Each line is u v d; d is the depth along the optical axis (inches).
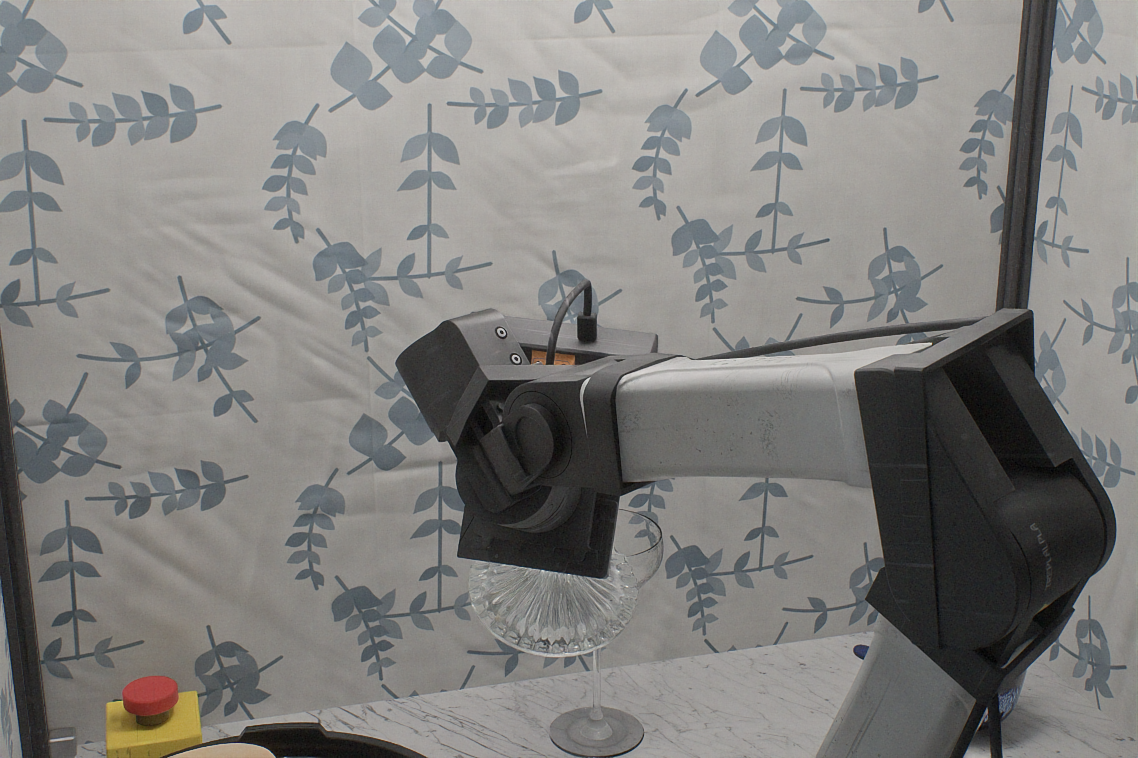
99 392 45.29
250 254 45.28
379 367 47.41
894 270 51.32
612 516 38.63
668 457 30.36
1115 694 49.39
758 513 52.69
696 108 47.71
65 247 43.80
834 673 52.56
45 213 43.37
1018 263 51.64
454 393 34.61
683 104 47.56
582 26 45.96
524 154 46.65
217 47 43.30
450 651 51.03
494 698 51.01
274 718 49.86
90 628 47.38
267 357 46.35
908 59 49.17
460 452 34.47
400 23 44.48
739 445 29.08
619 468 30.93
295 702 50.04
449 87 45.42
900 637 27.08
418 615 50.32
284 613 49.00
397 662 50.62
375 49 44.50
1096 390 48.90
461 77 45.43
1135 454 47.26
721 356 32.17
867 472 26.72
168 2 42.59
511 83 45.89
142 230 44.23
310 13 43.71
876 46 48.74
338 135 44.95
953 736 27.62
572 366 34.98
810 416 27.66
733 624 53.76
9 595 45.58
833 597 54.57
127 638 47.81
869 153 49.78
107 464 46.00
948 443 25.08
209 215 44.62
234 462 47.05
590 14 45.92
